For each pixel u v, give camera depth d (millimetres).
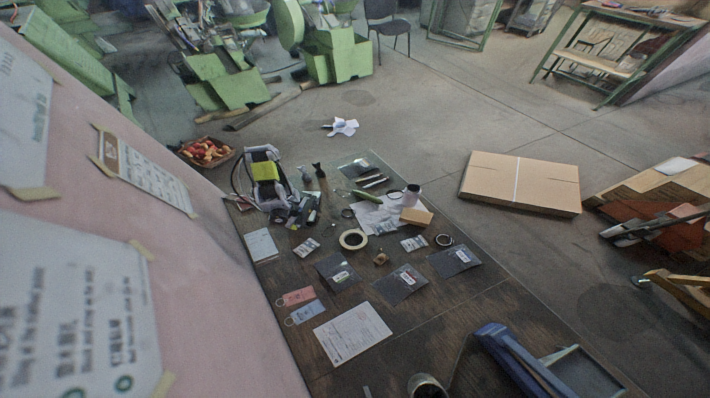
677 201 1473
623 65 2304
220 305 552
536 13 3974
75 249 322
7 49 447
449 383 663
